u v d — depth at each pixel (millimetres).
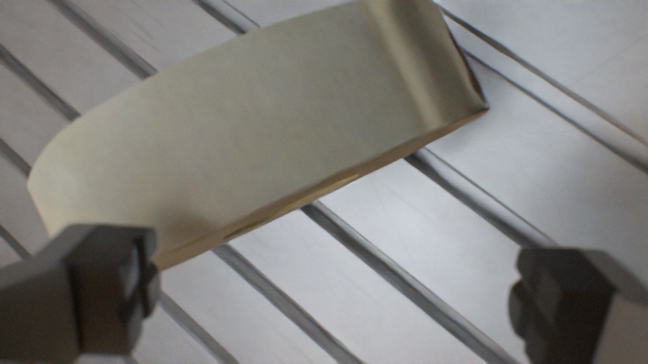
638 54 198
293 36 112
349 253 255
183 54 276
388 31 123
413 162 238
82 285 78
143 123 109
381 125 115
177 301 301
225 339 291
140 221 110
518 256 95
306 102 110
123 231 87
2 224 349
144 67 301
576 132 210
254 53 109
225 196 107
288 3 249
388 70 120
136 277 84
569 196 214
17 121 330
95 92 302
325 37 115
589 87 206
